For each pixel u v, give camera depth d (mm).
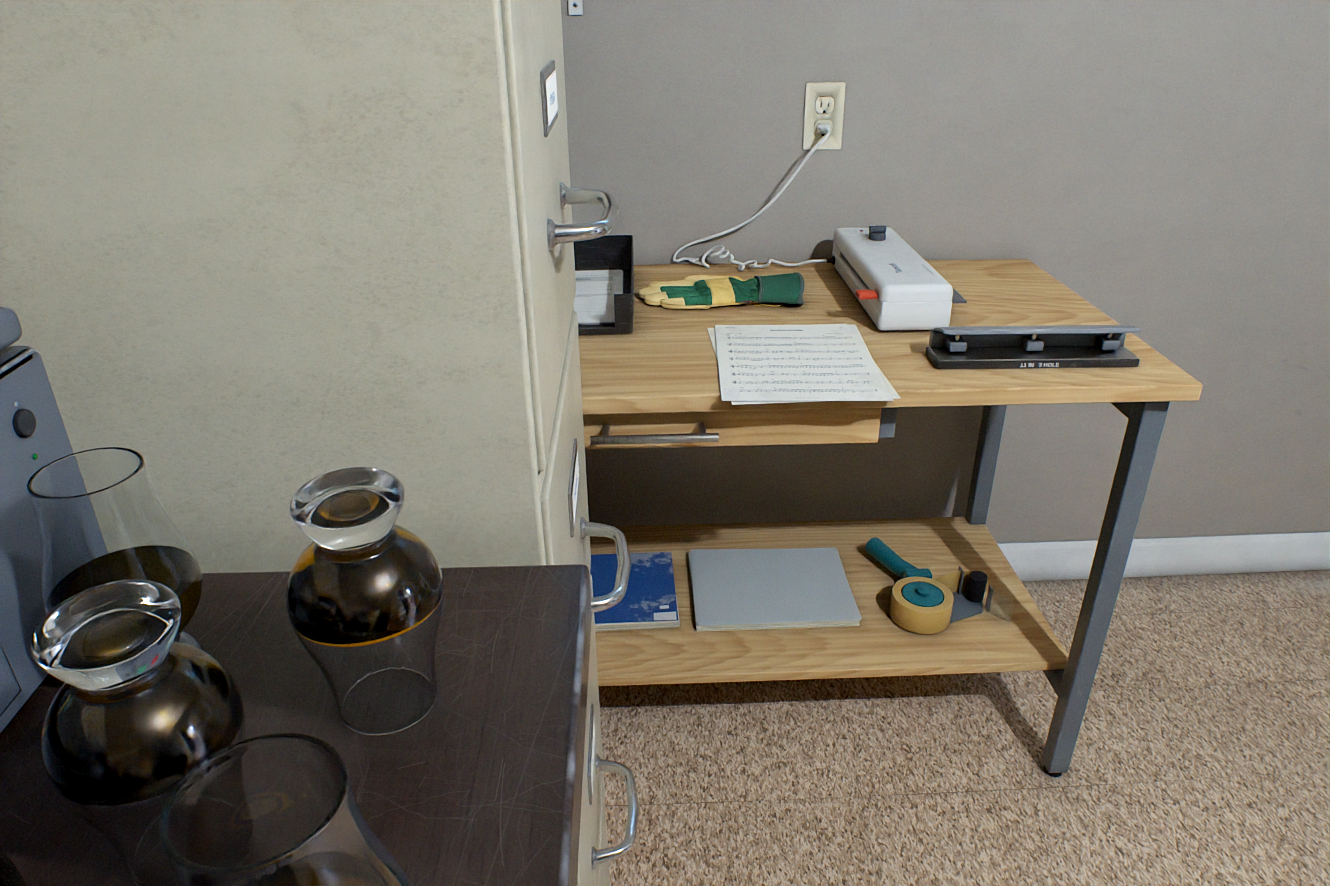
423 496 532
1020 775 1560
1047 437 1907
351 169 446
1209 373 1850
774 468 1920
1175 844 1424
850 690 1757
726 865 1410
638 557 1785
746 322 1404
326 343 487
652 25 1518
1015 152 1633
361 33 417
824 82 1566
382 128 437
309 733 402
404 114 435
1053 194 1671
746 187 1648
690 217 1670
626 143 1606
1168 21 1536
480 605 485
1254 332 1811
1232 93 1594
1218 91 1592
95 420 503
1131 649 1848
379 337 486
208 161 441
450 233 462
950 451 1915
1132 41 1550
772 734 1657
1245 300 1778
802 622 1609
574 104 1573
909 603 1589
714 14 1513
